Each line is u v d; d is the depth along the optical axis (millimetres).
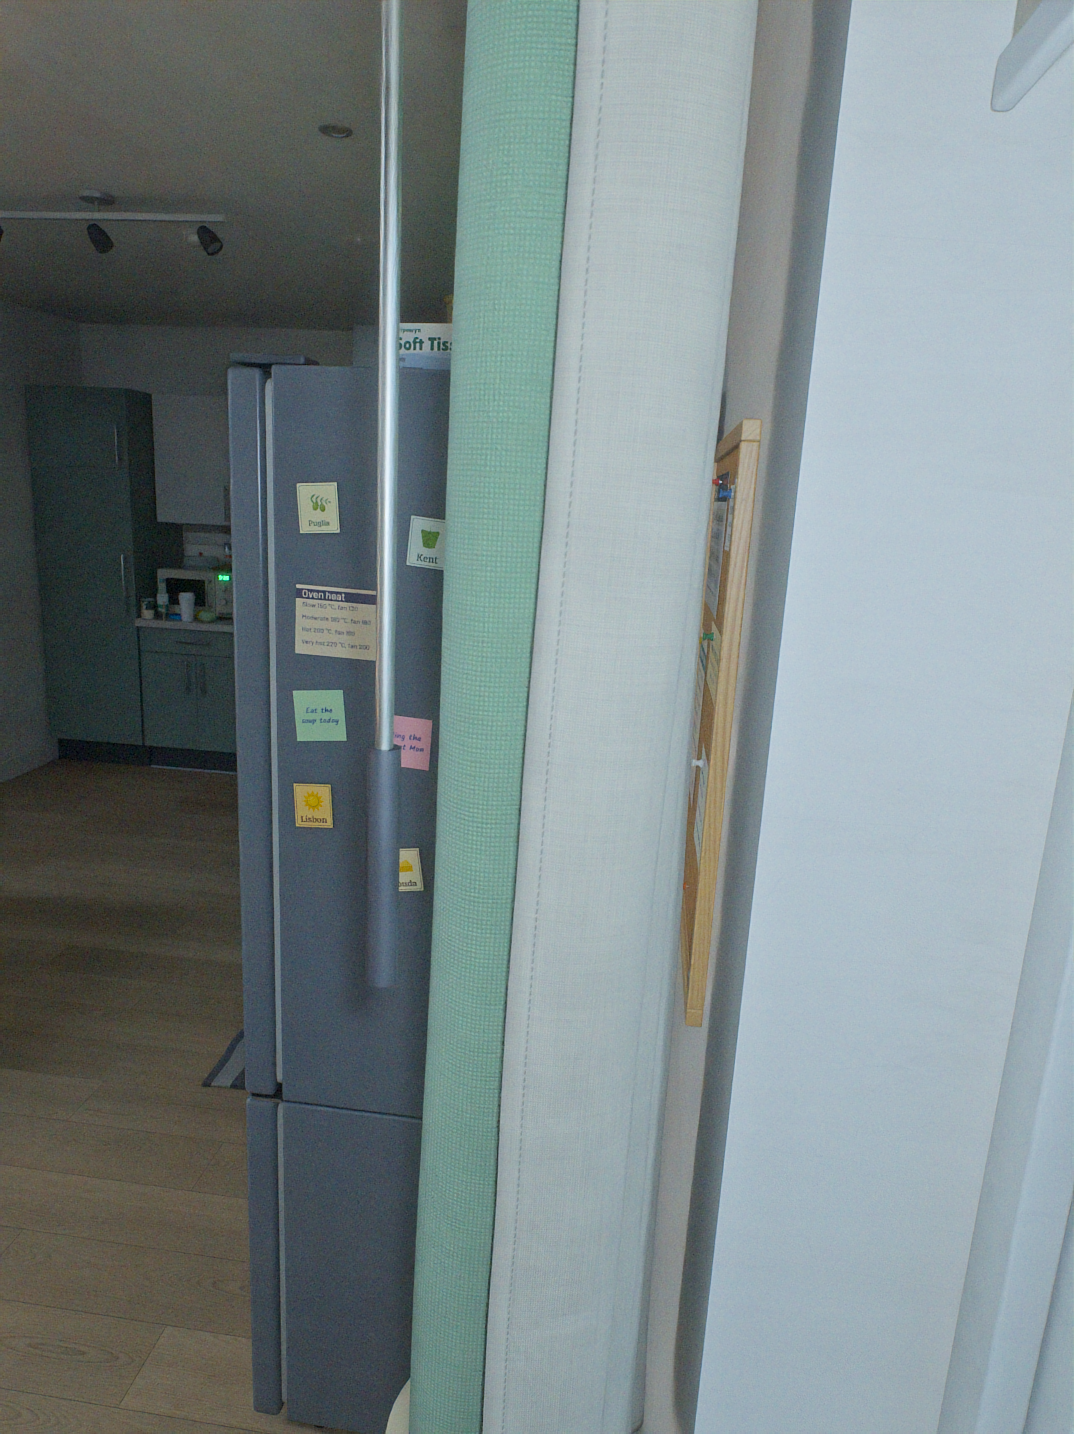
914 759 570
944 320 515
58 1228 2137
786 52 798
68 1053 2786
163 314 5154
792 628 562
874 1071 619
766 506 692
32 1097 2582
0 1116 2499
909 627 554
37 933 3505
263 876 1442
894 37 489
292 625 1346
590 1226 473
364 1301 1598
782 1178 646
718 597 963
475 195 415
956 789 571
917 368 522
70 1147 2397
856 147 502
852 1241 649
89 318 5404
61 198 3093
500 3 394
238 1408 1742
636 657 405
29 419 5161
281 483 1302
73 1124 2482
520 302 413
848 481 540
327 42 1921
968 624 549
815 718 573
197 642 5283
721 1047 717
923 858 583
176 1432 1692
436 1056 516
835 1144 635
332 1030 1487
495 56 399
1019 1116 576
